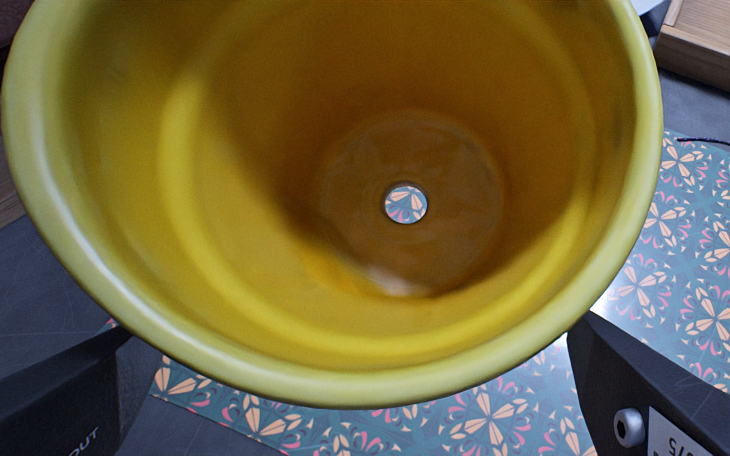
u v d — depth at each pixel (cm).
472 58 16.0
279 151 15.5
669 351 42.4
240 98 13.4
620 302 43.8
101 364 8.7
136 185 10.2
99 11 9.6
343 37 15.0
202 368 8.2
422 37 15.7
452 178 18.5
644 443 9.7
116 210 9.3
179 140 11.6
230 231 12.4
